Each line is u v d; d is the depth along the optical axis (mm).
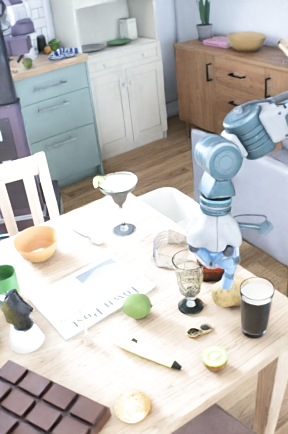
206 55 3169
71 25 3084
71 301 1186
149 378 961
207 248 828
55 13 3220
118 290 1202
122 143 3641
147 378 962
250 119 750
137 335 1071
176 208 2172
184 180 3233
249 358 970
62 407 878
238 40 2922
